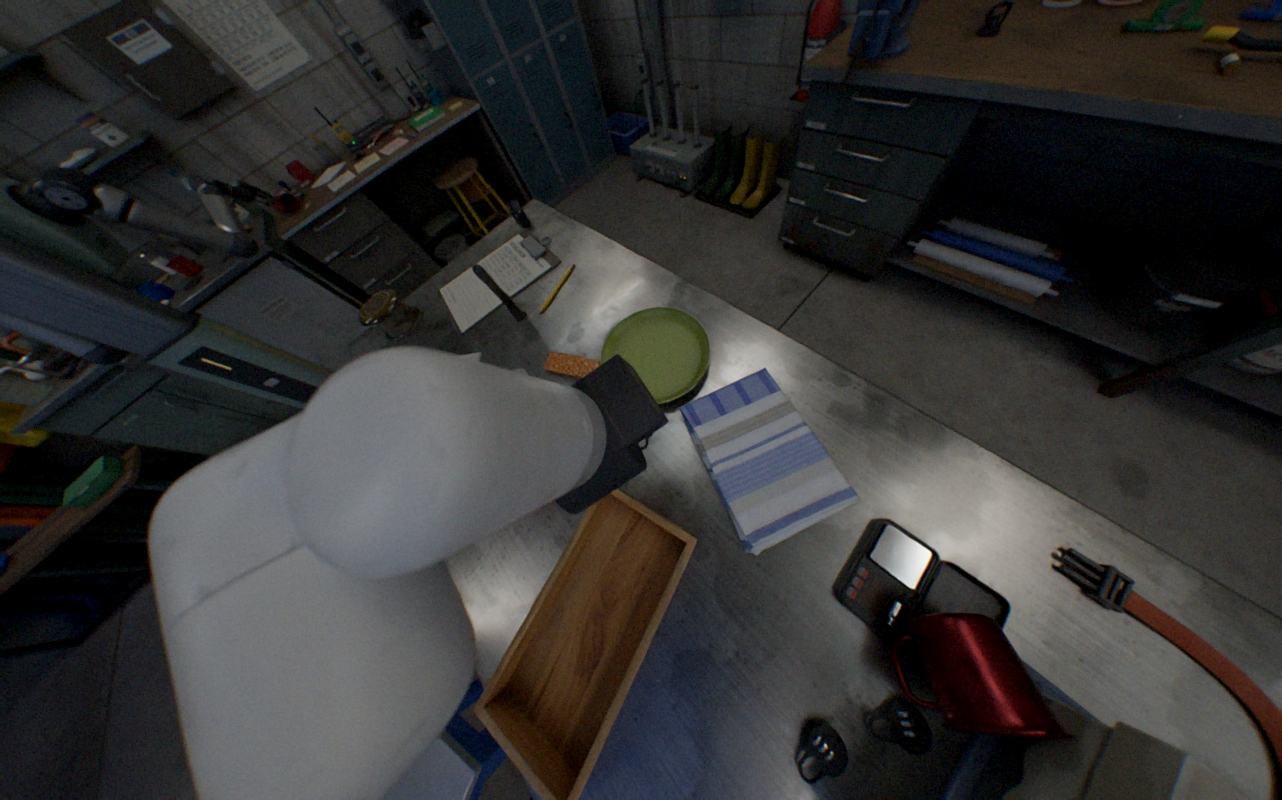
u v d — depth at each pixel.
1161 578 0.293
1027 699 0.221
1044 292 1.104
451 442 0.081
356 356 0.777
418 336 0.754
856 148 1.094
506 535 0.472
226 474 0.091
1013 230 1.256
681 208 2.129
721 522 0.416
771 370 0.504
